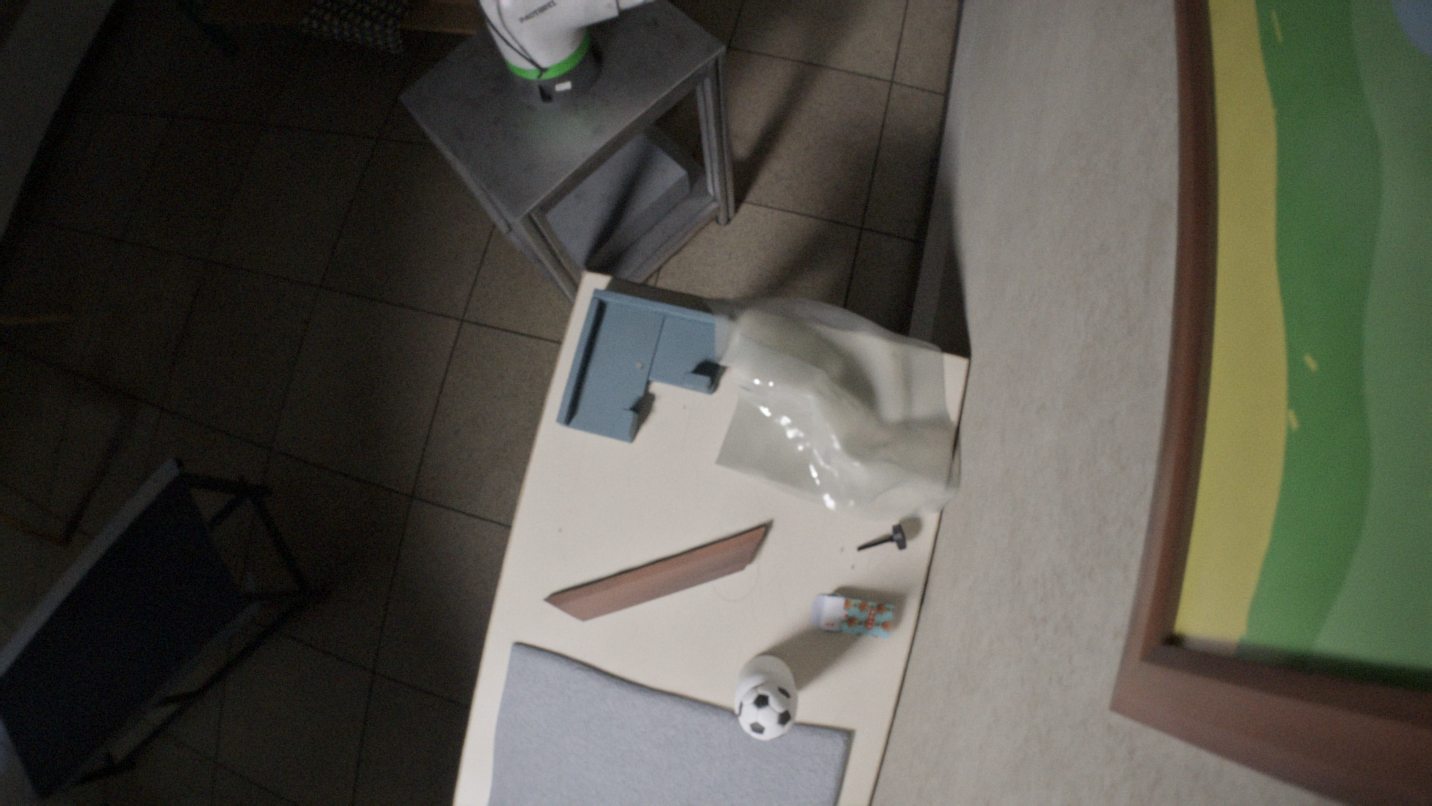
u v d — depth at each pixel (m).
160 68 1.961
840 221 1.847
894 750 0.834
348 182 1.863
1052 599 0.515
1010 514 0.664
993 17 1.298
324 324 1.786
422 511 1.701
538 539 0.911
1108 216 0.569
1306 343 0.270
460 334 1.784
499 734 0.855
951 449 0.938
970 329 1.014
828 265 1.824
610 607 0.878
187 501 1.299
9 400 1.732
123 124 1.920
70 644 1.225
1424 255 0.199
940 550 0.891
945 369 0.957
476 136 1.126
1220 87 0.378
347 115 1.905
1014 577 0.609
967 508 0.818
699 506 0.921
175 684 1.314
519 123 1.130
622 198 1.585
